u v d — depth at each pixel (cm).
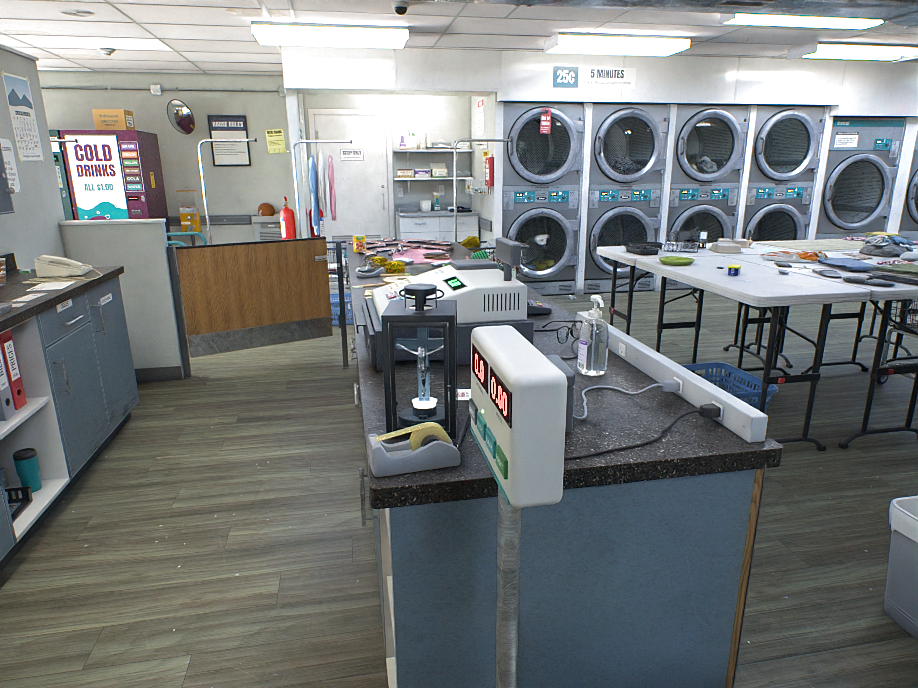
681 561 113.9
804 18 442.8
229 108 748.1
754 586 213.2
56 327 264.0
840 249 421.8
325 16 461.9
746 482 111.7
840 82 676.3
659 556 112.6
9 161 332.1
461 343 155.0
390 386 112.6
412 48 585.0
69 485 280.2
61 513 261.5
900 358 437.1
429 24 490.0
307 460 307.6
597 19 477.5
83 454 282.8
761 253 407.5
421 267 314.6
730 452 109.1
